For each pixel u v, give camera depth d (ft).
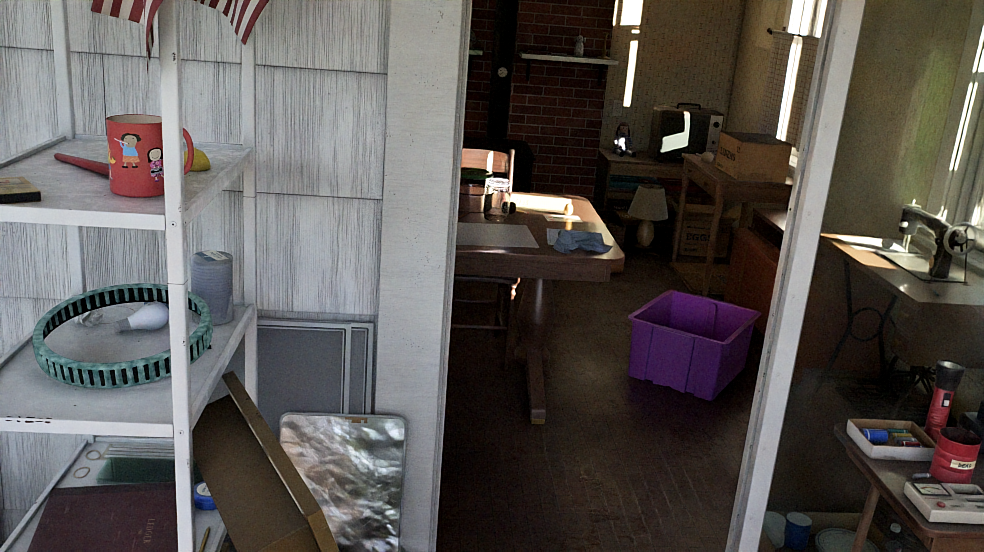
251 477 4.789
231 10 6.035
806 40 16.770
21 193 4.596
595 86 20.476
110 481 6.451
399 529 7.415
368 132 6.641
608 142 22.067
